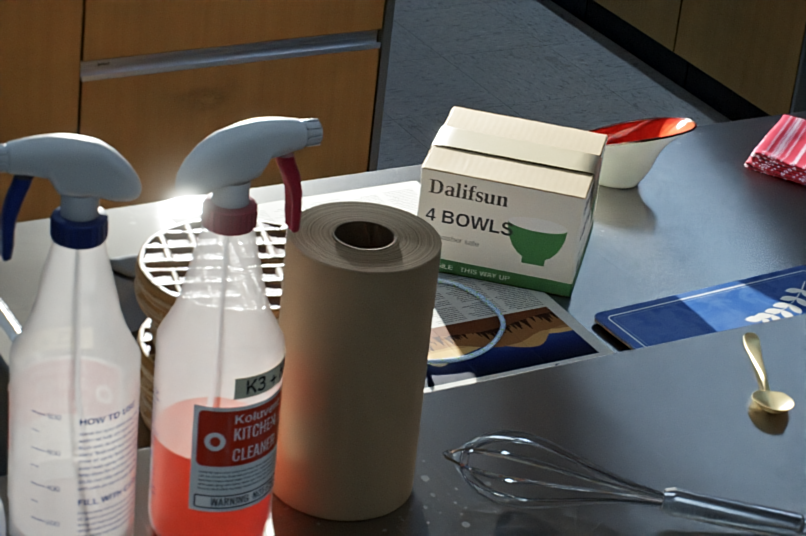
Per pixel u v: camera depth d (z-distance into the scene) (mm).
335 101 3759
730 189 2395
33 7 3352
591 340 2033
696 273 2192
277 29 3625
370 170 3867
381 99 3809
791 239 2295
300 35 3656
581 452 1570
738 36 4828
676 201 2347
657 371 1696
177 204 2185
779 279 2182
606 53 5282
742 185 2409
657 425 1619
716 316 2090
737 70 4849
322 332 1388
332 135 3788
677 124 2354
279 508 1453
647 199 2342
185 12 3511
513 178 2078
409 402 1432
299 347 1403
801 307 2131
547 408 1622
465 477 1484
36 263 2030
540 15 5470
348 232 1429
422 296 1397
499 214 2081
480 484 1514
